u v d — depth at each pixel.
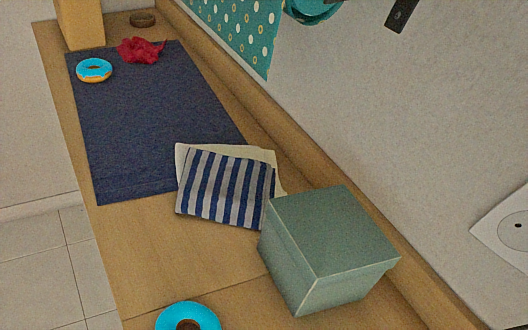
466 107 0.442
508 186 0.425
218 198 0.681
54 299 1.606
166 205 0.707
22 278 1.668
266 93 0.826
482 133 0.434
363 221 0.529
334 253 0.492
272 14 0.477
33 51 1.302
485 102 0.426
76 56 1.058
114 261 0.624
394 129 0.541
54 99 0.923
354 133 0.622
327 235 0.511
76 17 1.019
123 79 0.978
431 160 0.498
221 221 0.677
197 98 0.928
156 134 0.834
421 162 0.514
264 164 0.755
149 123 0.858
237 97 0.933
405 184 0.552
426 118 0.488
